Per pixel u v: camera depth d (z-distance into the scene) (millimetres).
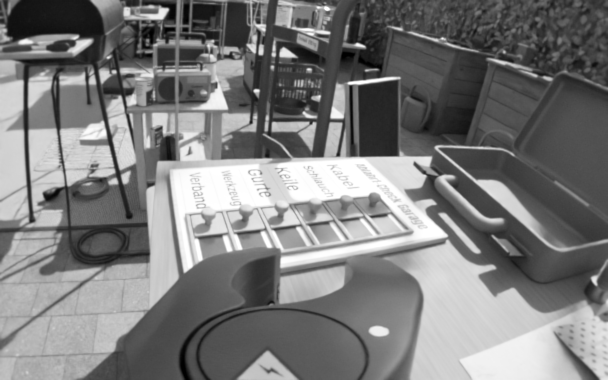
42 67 1259
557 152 546
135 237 1457
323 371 68
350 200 425
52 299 1087
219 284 106
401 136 3016
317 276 345
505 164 607
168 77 1415
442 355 276
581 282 378
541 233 457
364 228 412
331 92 636
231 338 78
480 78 3040
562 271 365
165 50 1616
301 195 457
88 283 1188
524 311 329
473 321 313
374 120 1600
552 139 560
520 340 294
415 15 4609
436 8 4190
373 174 537
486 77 2513
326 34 2046
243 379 64
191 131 2510
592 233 439
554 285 369
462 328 304
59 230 1399
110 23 1280
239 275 121
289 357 73
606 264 340
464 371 263
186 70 1474
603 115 487
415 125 3124
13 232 1323
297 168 520
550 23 2736
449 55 2878
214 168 486
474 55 2900
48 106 2607
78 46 1019
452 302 333
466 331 302
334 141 2697
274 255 149
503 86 2380
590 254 370
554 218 500
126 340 72
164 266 324
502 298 344
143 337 74
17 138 2058
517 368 266
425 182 558
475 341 292
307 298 318
